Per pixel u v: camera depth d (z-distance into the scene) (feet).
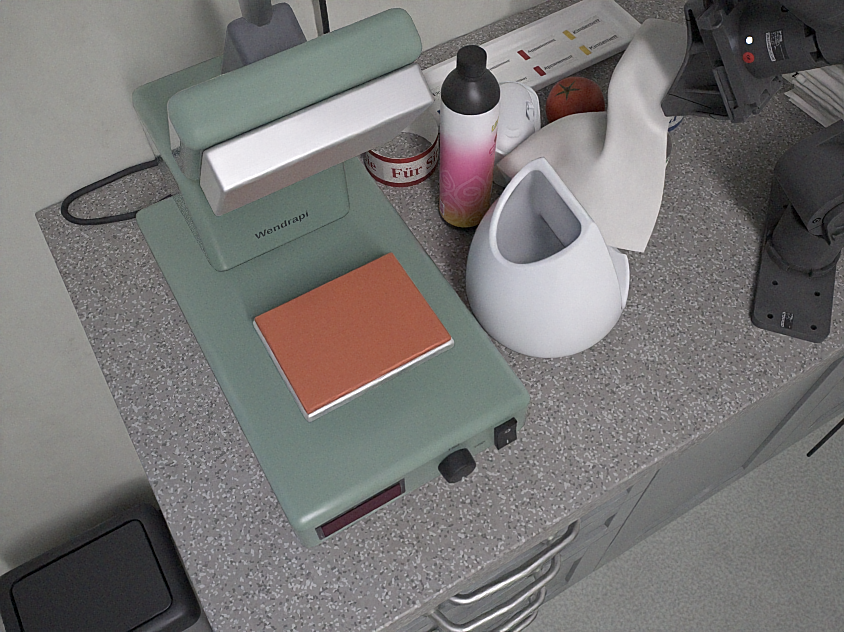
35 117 2.613
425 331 2.089
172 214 2.530
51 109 2.621
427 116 2.905
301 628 2.123
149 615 3.917
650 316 2.599
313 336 2.086
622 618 4.968
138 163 2.970
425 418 2.159
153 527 4.137
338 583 2.181
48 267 3.123
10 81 2.477
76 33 2.471
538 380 2.487
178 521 2.276
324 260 2.431
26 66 2.467
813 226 2.361
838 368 3.668
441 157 2.548
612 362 2.516
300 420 2.162
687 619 4.959
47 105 2.603
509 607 2.939
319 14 2.889
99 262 2.742
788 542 5.192
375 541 2.239
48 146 2.719
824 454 5.495
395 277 2.177
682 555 5.160
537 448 2.373
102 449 4.275
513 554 2.279
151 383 2.502
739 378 2.480
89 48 2.530
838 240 2.413
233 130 1.384
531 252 2.656
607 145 2.348
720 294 2.639
